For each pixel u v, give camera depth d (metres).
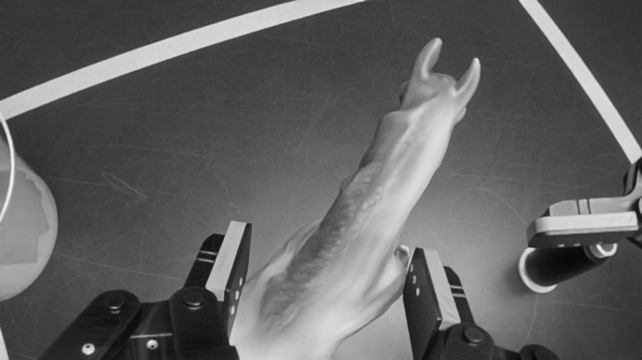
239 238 0.139
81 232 0.473
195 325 0.103
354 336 0.455
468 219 0.509
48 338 0.430
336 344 0.141
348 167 0.522
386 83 0.567
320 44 0.582
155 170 0.505
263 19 0.591
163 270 0.466
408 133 0.111
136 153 0.511
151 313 0.110
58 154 0.504
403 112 0.113
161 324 0.107
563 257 0.417
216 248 0.139
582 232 0.146
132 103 0.534
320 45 0.581
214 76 0.554
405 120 0.113
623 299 0.485
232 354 0.090
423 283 0.136
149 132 0.521
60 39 0.563
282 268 0.133
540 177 0.535
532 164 0.541
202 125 0.529
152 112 0.531
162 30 0.575
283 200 0.503
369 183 0.113
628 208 0.148
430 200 0.514
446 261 0.490
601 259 0.385
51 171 0.496
